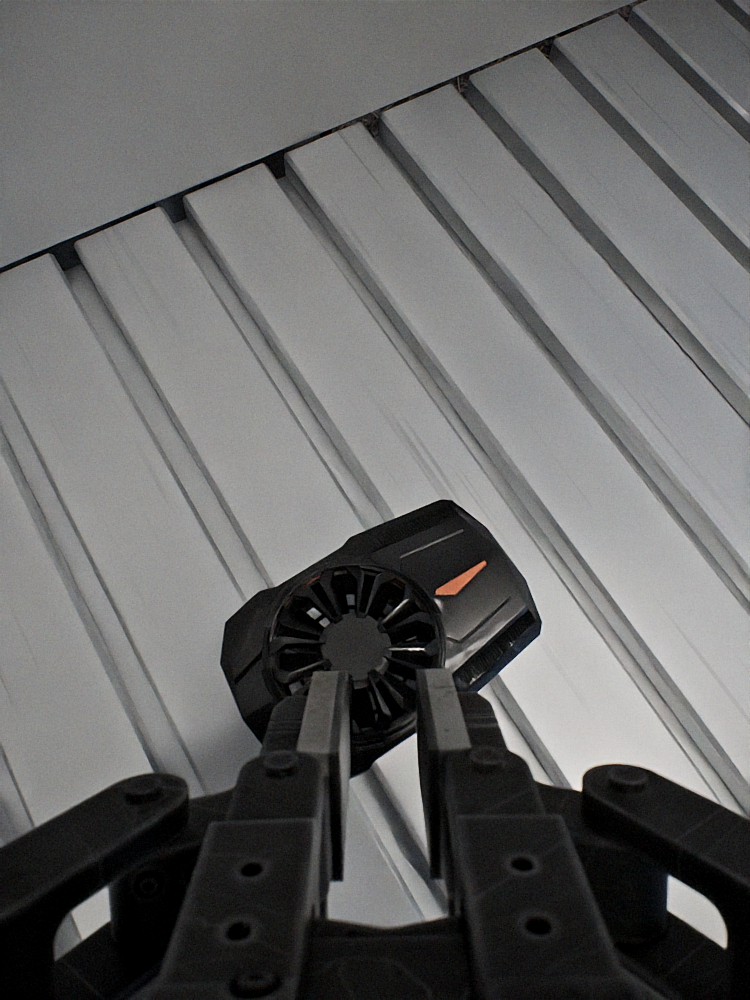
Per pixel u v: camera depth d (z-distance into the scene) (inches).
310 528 9.54
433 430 10.10
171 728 9.05
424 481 9.83
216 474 9.76
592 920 2.72
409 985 2.75
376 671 7.43
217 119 10.66
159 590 9.18
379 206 11.46
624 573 9.46
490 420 10.19
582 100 12.42
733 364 10.64
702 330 10.84
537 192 11.67
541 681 8.93
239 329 10.62
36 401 10.06
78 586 9.64
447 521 8.20
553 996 2.27
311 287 10.88
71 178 10.19
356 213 11.40
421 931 3.08
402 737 7.44
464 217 11.47
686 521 10.17
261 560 9.36
